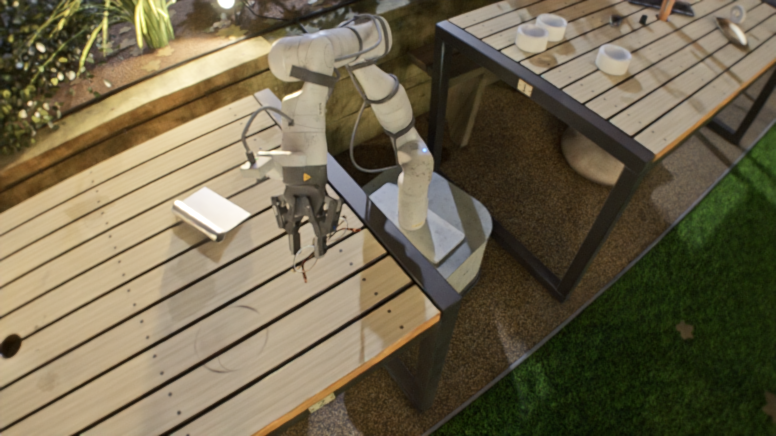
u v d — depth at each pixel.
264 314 0.832
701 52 1.409
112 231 0.963
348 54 0.800
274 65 0.689
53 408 0.710
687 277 1.713
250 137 1.146
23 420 0.695
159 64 1.584
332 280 0.876
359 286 0.867
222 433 0.696
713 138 2.233
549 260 1.777
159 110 1.454
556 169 2.093
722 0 1.709
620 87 1.263
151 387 0.742
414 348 1.564
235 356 0.781
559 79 1.284
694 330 1.565
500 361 1.523
